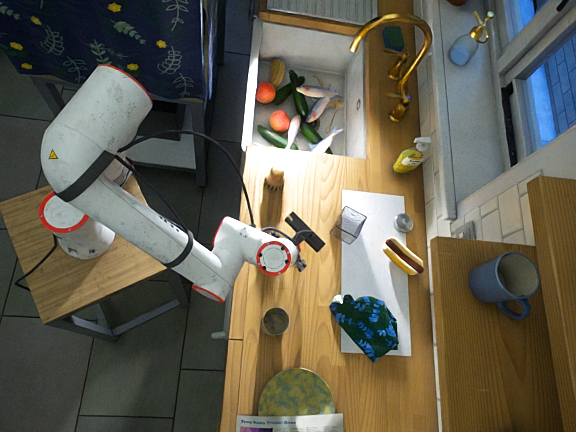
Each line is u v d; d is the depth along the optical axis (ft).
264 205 4.548
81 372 6.392
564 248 1.882
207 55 5.265
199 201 7.556
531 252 2.987
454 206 4.214
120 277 4.135
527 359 2.730
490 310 2.794
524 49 4.387
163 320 6.821
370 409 4.070
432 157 4.814
